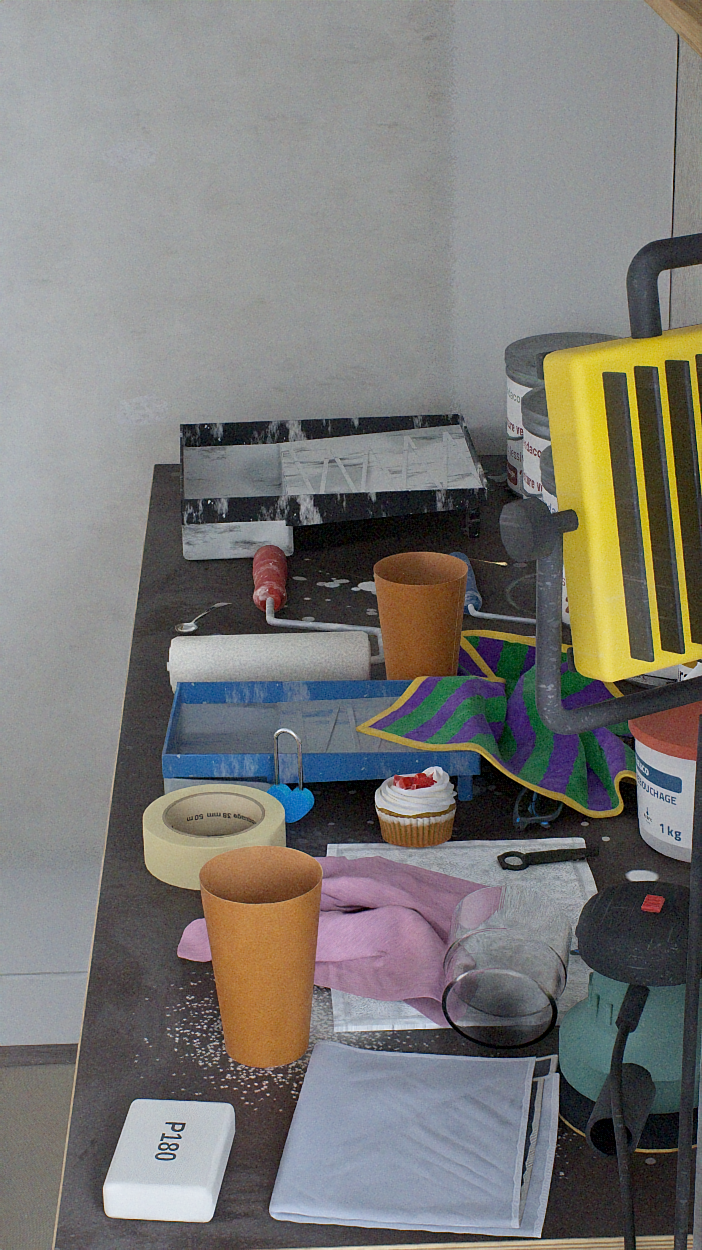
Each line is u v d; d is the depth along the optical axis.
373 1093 1.623
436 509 2.559
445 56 2.743
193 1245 1.484
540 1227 1.486
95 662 3.005
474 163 2.789
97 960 1.802
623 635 1.105
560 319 2.861
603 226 2.821
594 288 2.848
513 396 2.694
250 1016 1.645
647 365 1.094
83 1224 1.505
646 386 1.085
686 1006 1.235
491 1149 1.561
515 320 2.859
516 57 2.745
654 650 1.115
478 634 2.260
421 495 2.552
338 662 2.214
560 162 2.791
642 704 1.153
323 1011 1.728
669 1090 1.553
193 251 2.816
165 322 2.847
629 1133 1.531
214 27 2.722
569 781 2.013
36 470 2.909
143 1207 1.500
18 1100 3.070
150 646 2.352
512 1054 1.674
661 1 1.718
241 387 2.879
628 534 1.090
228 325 2.851
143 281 2.828
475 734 2.029
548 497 2.351
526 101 2.764
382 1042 1.691
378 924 1.777
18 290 2.827
